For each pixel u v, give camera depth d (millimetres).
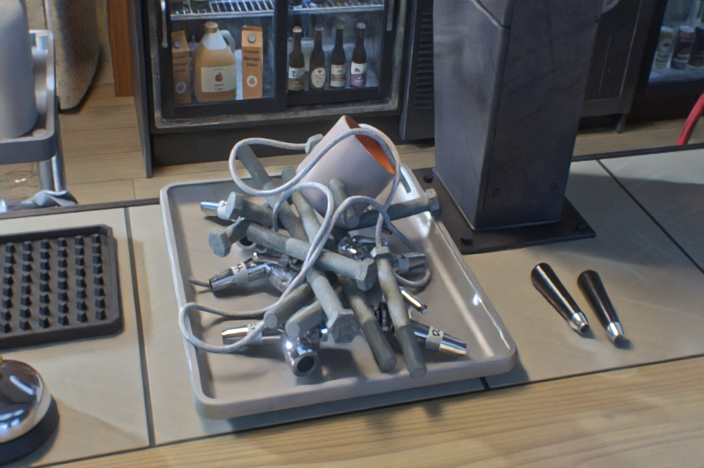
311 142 955
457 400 796
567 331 881
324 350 837
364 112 3302
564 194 1014
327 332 826
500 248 986
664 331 890
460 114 1010
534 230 1010
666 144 3555
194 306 840
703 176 1142
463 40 985
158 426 753
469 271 908
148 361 815
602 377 831
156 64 3002
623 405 804
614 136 3588
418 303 837
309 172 916
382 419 773
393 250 973
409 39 3199
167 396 782
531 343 864
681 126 3687
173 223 958
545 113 949
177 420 760
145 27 2933
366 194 914
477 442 758
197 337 824
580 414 792
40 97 1663
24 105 1523
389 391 784
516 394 807
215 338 843
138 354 822
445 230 965
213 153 3241
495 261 969
